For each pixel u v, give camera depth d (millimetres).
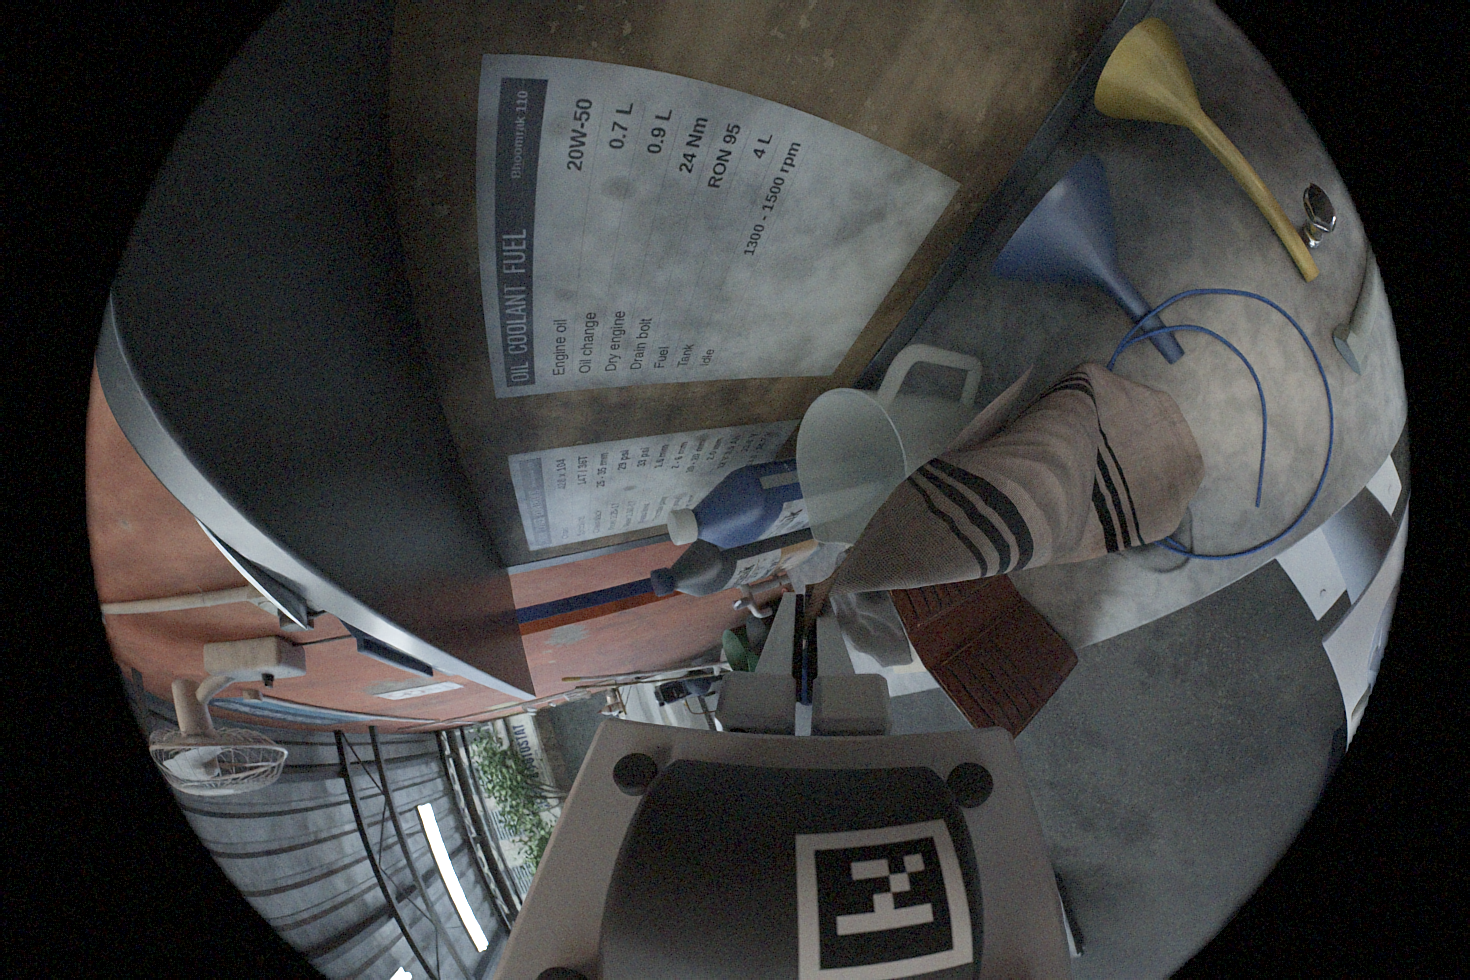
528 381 260
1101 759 871
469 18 81
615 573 773
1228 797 460
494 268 183
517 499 372
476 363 228
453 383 231
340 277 83
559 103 129
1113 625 247
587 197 174
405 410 154
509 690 309
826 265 274
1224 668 584
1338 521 234
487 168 139
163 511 159
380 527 108
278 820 744
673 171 179
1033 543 154
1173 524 200
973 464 155
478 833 2585
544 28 99
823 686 66
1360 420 71
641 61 126
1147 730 756
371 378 113
